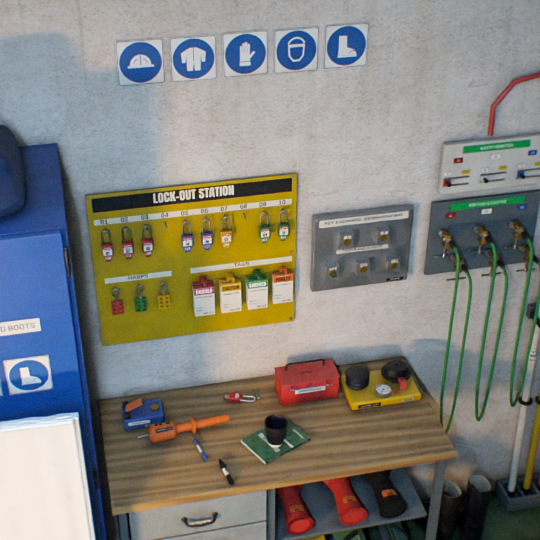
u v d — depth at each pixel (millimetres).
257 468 3478
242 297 3666
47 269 2761
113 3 2981
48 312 2838
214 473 3457
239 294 3598
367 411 3734
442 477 3654
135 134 3229
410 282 3826
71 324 2879
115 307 3562
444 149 3502
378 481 3862
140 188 3341
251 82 3223
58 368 2953
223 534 3527
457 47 3323
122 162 3273
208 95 3213
